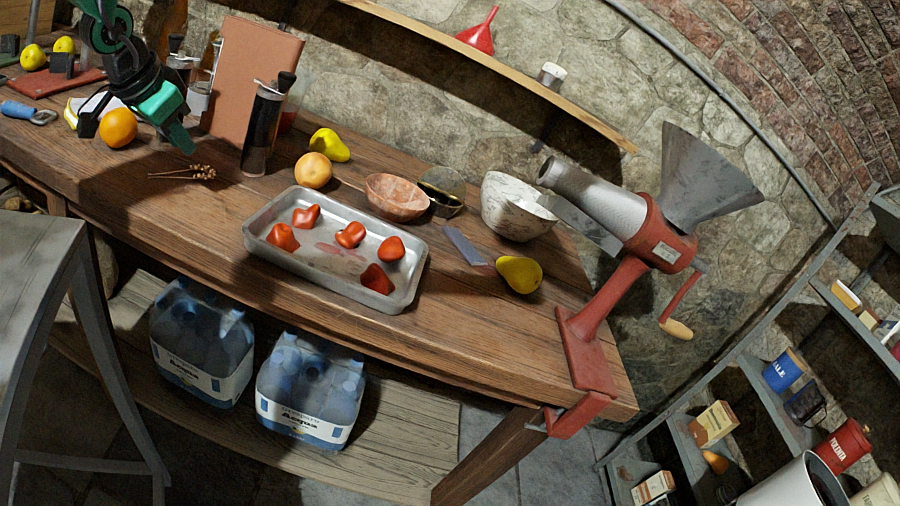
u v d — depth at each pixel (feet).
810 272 3.151
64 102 1.099
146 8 1.927
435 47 2.681
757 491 1.965
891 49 1.807
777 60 2.601
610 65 2.818
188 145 1.213
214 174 1.507
